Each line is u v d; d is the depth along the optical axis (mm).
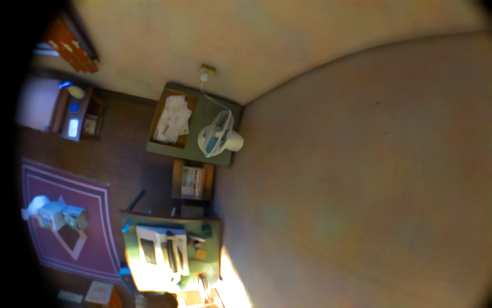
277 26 320
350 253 281
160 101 621
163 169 1204
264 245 563
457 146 116
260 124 776
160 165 1181
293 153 530
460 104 99
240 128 1010
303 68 524
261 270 543
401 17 130
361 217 290
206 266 858
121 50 272
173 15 221
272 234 537
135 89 716
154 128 635
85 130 496
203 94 820
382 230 237
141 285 454
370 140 307
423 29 115
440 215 130
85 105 341
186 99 747
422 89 185
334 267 301
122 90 681
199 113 819
